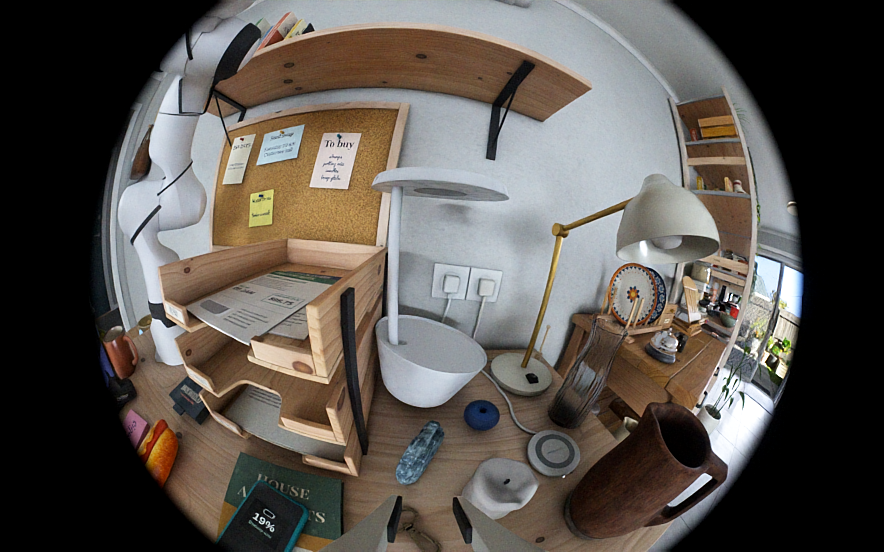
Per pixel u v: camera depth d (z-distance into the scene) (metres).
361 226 0.425
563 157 0.452
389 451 0.212
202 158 0.273
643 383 0.280
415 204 0.440
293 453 0.153
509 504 0.104
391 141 0.387
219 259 0.176
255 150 0.324
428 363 0.265
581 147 0.449
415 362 0.257
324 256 0.392
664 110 0.426
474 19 0.295
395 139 0.382
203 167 0.285
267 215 0.376
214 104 0.167
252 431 0.140
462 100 0.387
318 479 0.126
